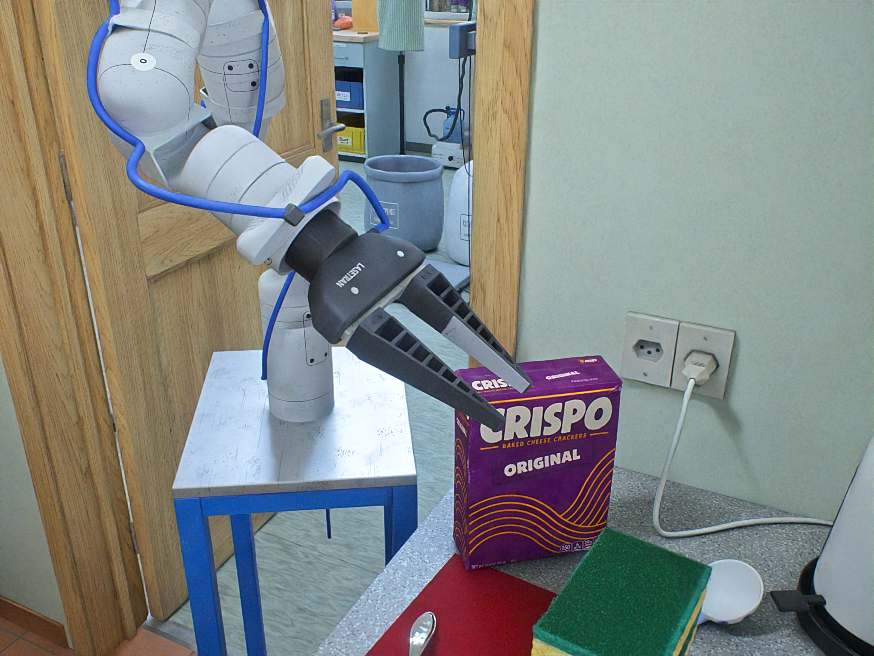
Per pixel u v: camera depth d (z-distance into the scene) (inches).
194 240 73.69
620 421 41.69
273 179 24.84
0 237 58.52
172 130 25.84
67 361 65.65
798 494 38.89
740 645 31.63
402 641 31.64
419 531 37.58
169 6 26.37
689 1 32.95
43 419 64.85
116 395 69.59
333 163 92.38
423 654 31.07
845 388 36.02
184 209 71.76
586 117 36.57
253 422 45.27
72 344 65.16
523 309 41.73
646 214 37.03
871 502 29.35
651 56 34.38
